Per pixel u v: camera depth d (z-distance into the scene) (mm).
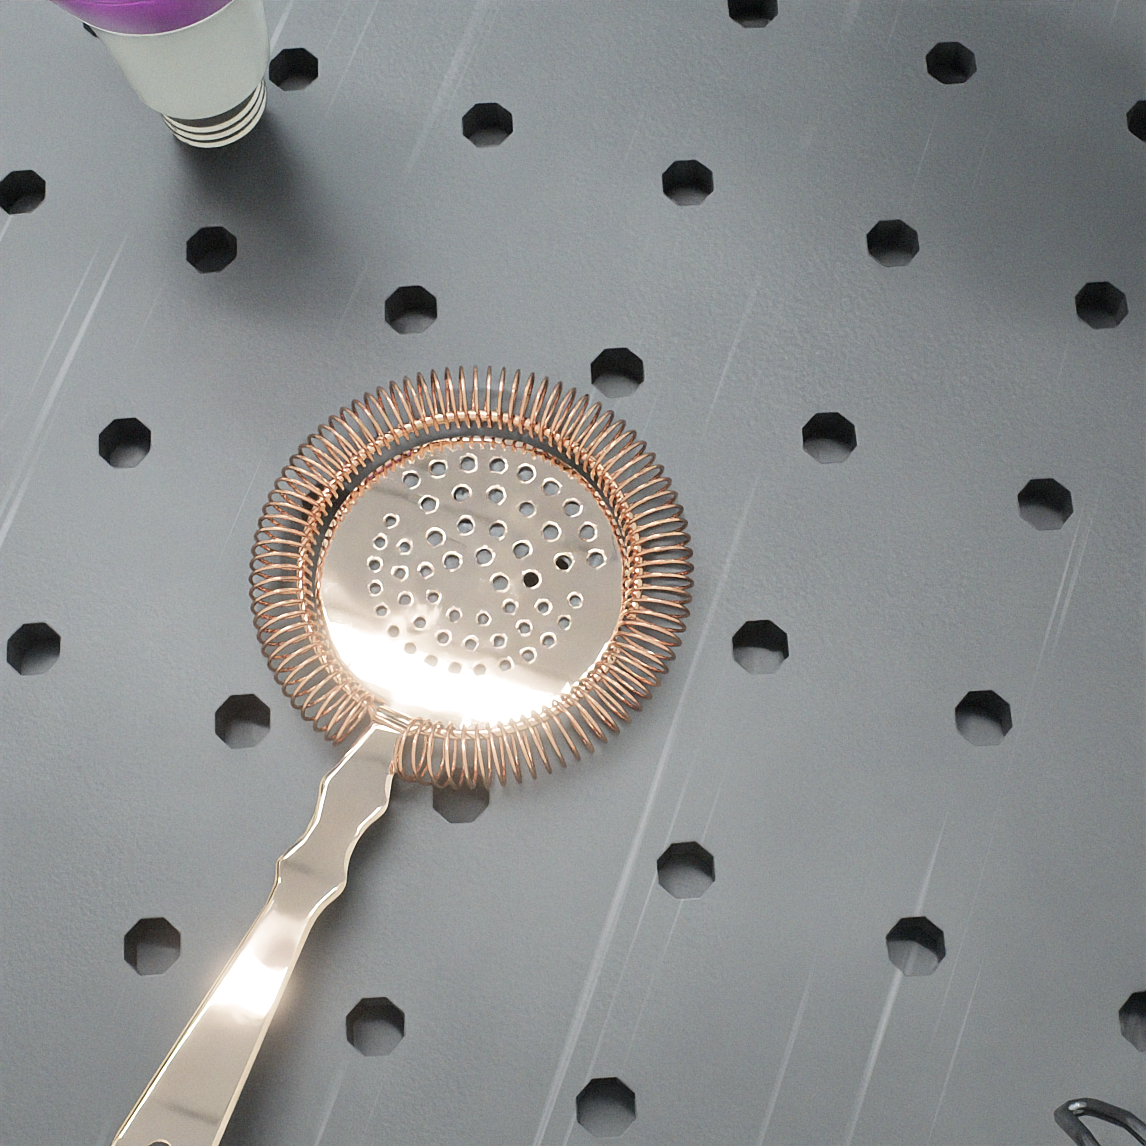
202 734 469
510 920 453
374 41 530
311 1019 447
